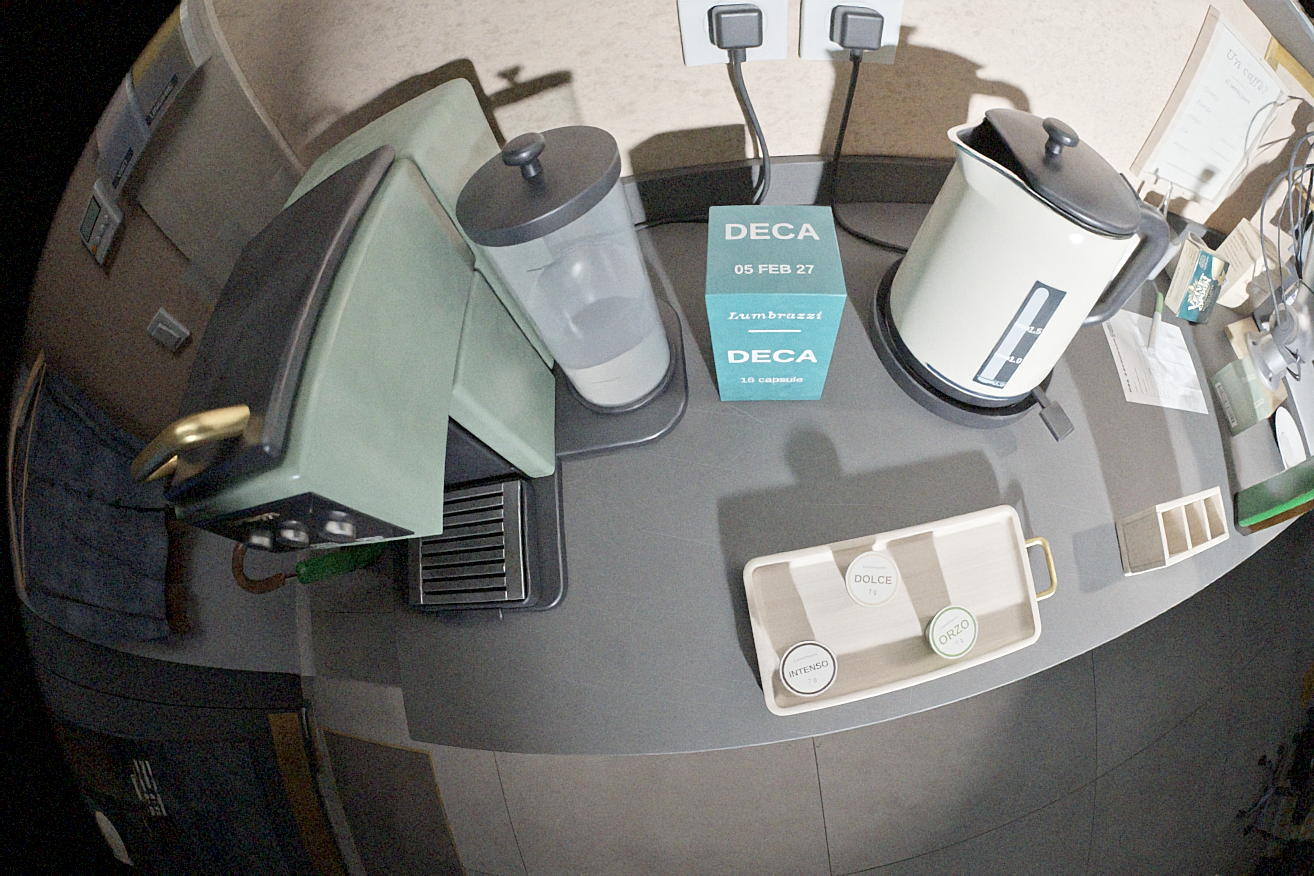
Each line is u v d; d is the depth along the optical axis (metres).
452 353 0.205
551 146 0.190
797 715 0.310
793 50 0.277
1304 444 0.347
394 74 0.197
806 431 0.372
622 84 0.292
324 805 0.948
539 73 0.258
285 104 0.150
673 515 0.356
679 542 0.350
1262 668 0.948
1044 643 0.313
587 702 0.315
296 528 0.139
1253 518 0.289
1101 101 0.271
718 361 0.323
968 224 0.235
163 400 0.355
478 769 1.062
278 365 0.096
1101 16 0.162
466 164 0.204
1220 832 0.707
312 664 1.124
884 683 0.304
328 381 0.114
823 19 0.239
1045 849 0.904
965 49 0.258
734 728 0.308
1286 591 1.031
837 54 0.275
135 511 0.321
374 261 0.135
